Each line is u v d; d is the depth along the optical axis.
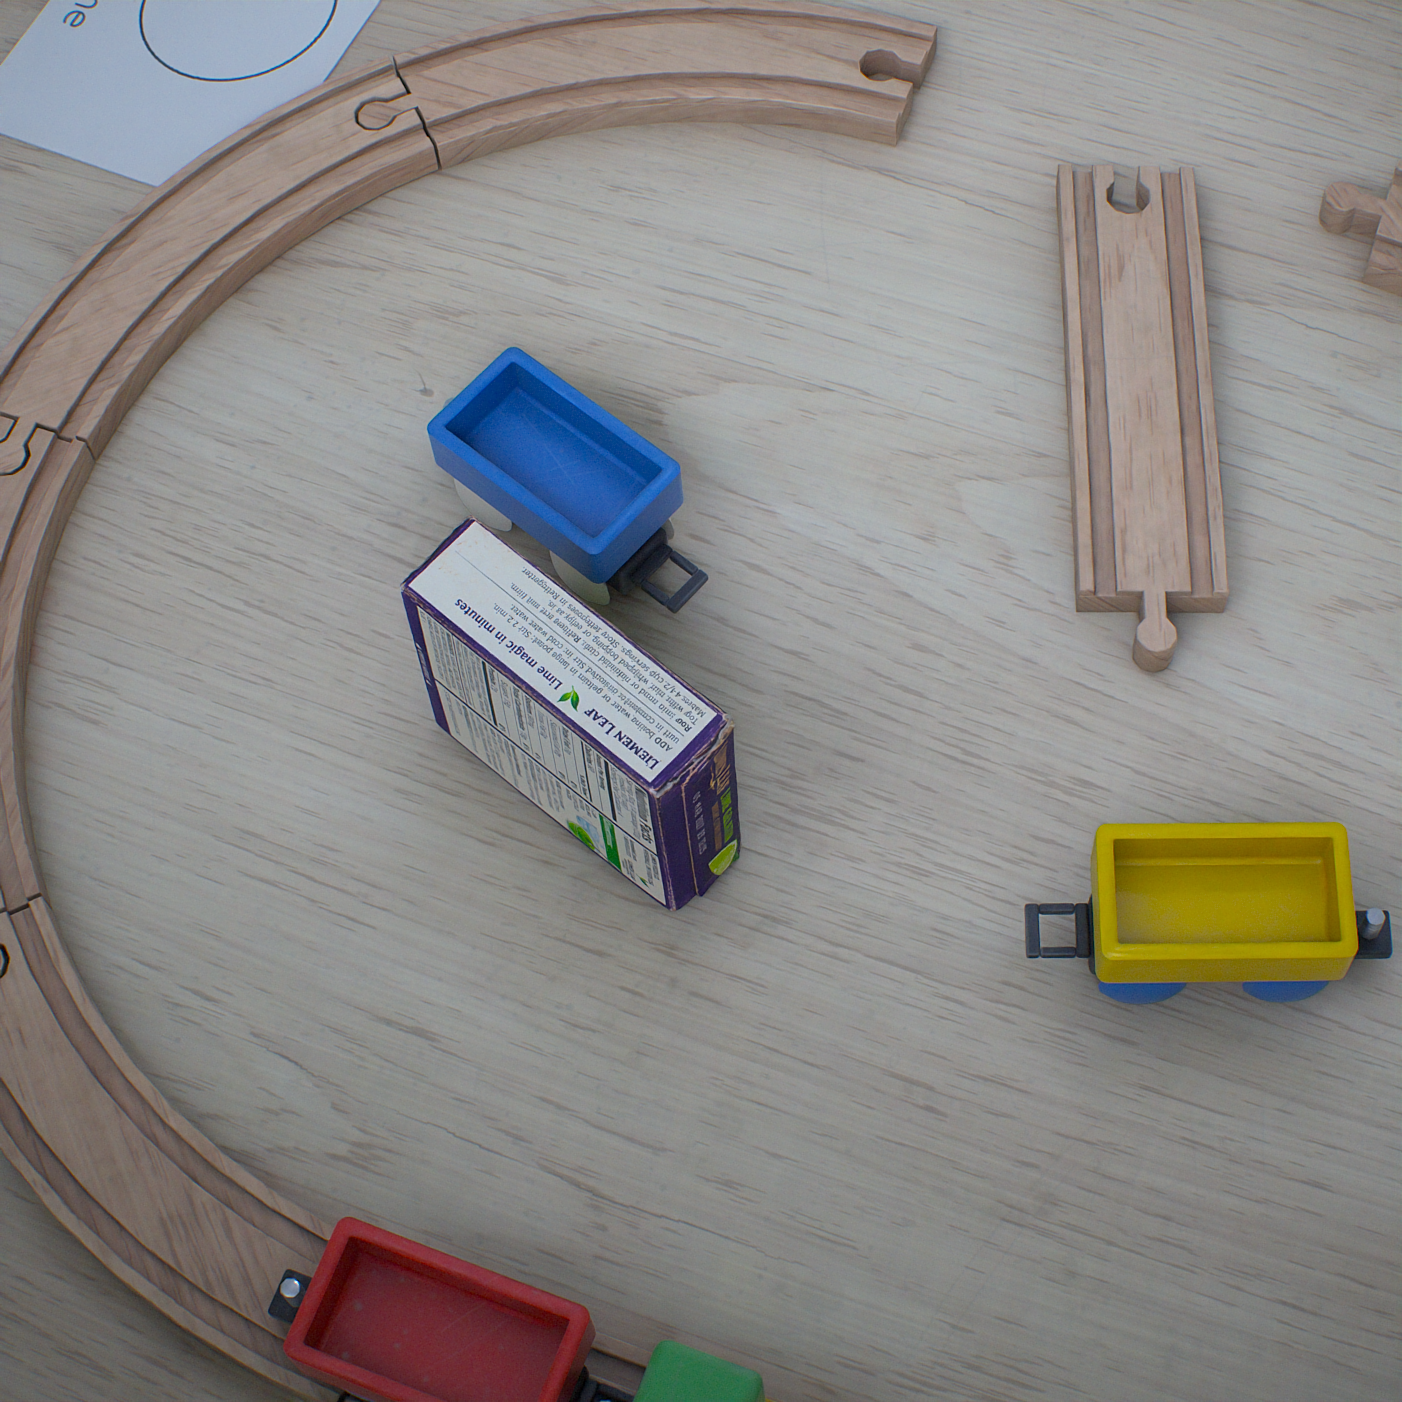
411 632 0.640
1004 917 0.653
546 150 0.771
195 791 0.681
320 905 0.664
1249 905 0.622
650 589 0.682
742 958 0.652
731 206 0.758
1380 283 0.732
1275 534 0.699
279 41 0.796
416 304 0.748
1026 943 0.633
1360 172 0.754
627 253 0.752
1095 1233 0.615
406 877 0.667
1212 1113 0.627
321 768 0.682
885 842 0.664
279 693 0.693
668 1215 0.623
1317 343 0.727
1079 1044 0.637
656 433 0.723
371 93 0.768
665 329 0.739
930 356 0.730
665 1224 0.622
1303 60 0.774
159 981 0.657
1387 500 0.702
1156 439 0.700
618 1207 0.625
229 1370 0.611
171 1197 0.619
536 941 0.657
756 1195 0.624
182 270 0.743
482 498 0.687
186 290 0.743
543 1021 0.647
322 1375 0.567
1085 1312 0.607
